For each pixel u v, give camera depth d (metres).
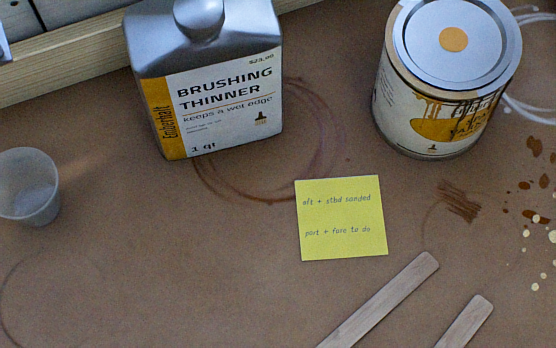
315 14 0.804
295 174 0.738
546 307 0.687
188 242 0.715
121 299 0.697
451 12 0.660
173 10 0.587
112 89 0.776
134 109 0.767
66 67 0.748
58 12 0.709
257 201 0.729
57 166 0.746
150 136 0.756
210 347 0.680
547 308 0.687
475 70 0.638
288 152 0.747
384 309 0.687
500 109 0.759
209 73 0.615
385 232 0.715
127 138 0.755
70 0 0.701
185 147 0.720
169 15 0.609
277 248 0.712
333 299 0.693
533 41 0.787
